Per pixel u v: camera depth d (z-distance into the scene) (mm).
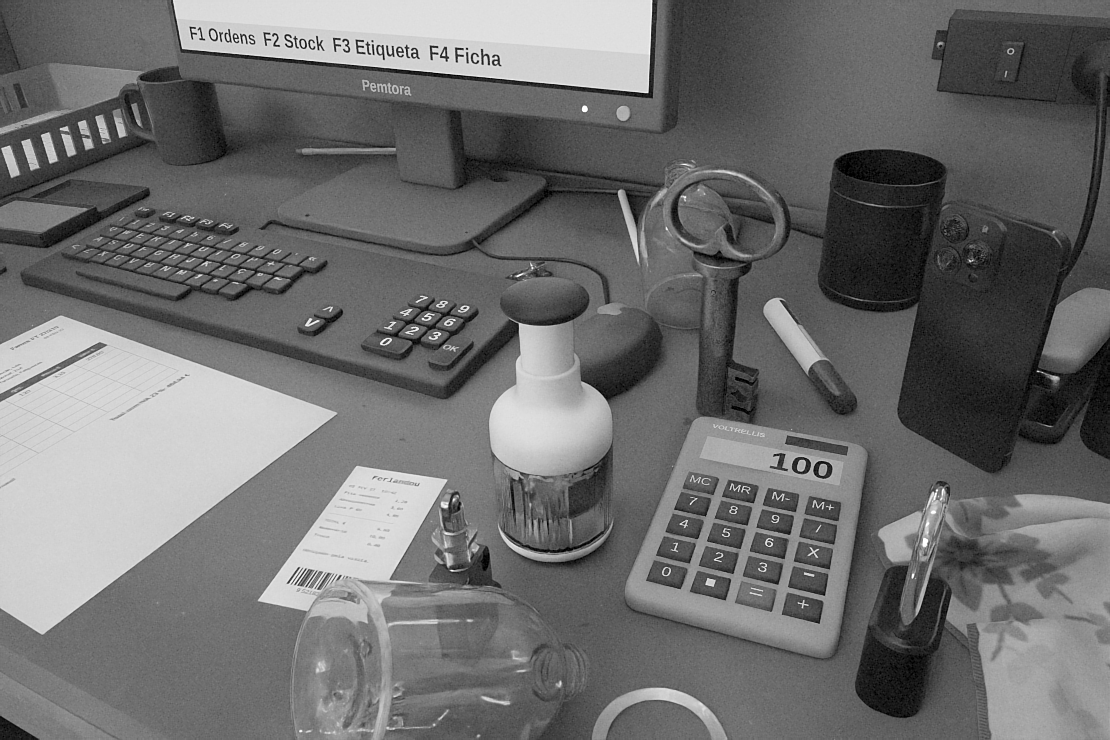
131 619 432
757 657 400
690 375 601
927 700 377
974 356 485
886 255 640
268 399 593
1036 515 433
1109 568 408
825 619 401
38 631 426
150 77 1007
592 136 947
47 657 413
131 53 1208
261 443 551
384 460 533
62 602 442
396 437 552
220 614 433
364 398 591
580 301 396
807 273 725
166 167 1011
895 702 366
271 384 610
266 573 455
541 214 851
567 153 971
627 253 769
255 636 420
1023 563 419
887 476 504
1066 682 369
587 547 450
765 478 479
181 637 421
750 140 869
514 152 1002
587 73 706
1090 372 572
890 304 661
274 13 823
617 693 386
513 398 431
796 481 476
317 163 1003
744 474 482
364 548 468
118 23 1191
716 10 823
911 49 763
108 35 1212
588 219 837
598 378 569
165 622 429
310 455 539
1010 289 454
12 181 948
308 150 1018
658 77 681
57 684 400
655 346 604
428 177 884
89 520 494
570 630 417
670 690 385
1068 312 539
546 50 714
